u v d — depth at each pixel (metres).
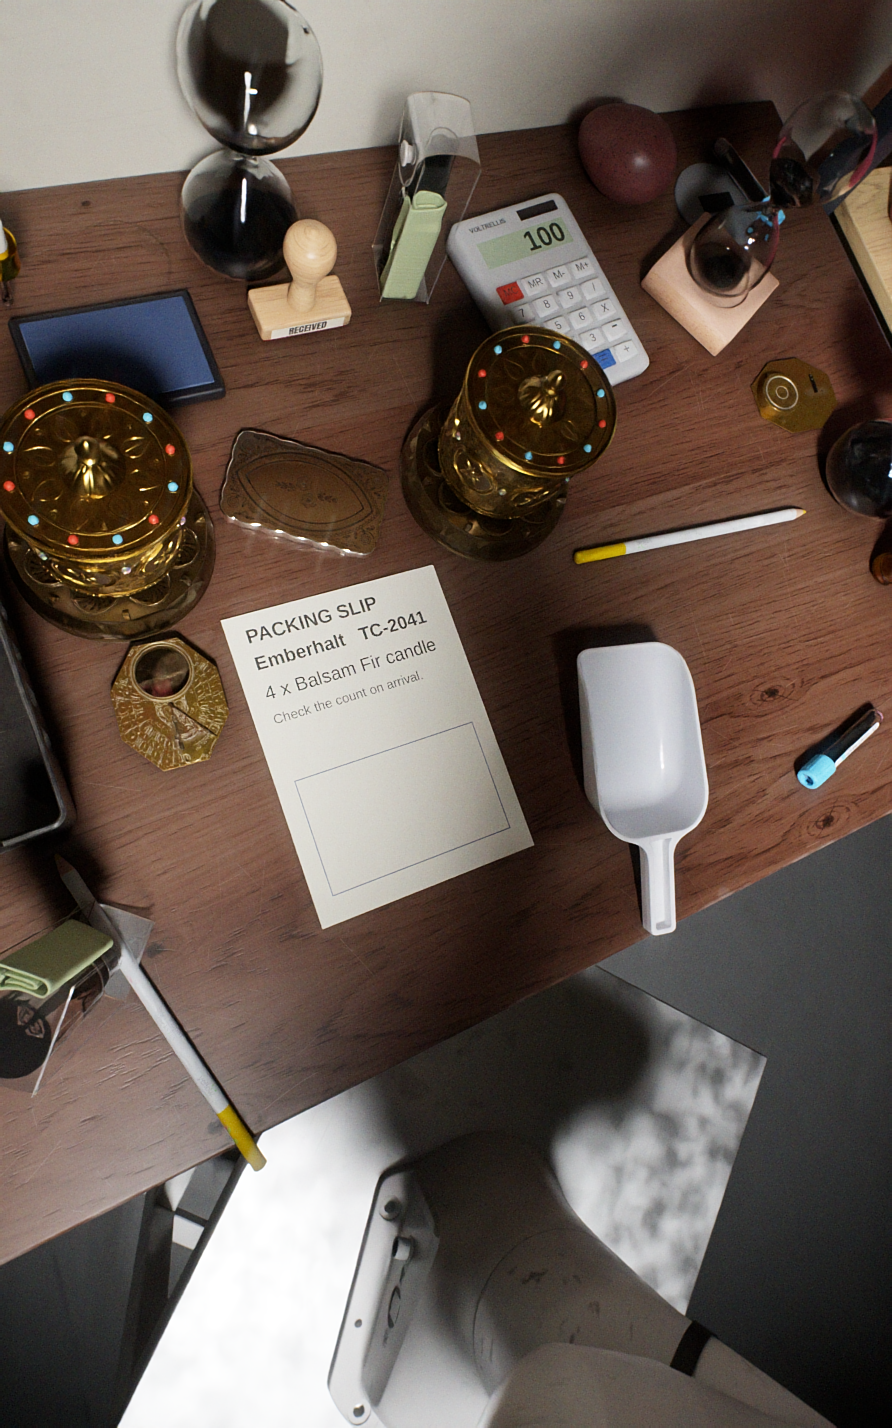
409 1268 0.566
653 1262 0.657
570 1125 0.661
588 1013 0.684
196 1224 0.892
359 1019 0.456
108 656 0.460
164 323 0.495
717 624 0.572
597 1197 0.655
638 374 0.593
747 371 0.626
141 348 0.488
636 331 0.605
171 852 0.448
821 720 0.579
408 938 0.472
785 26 0.621
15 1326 0.995
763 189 0.647
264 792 0.468
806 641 0.589
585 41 0.563
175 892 0.445
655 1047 0.693
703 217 0.618
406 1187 0.610
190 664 0.462
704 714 0.555
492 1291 0.479
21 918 0.422
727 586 0.581
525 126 0.620
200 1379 0.560
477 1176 0.586
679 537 0.568
